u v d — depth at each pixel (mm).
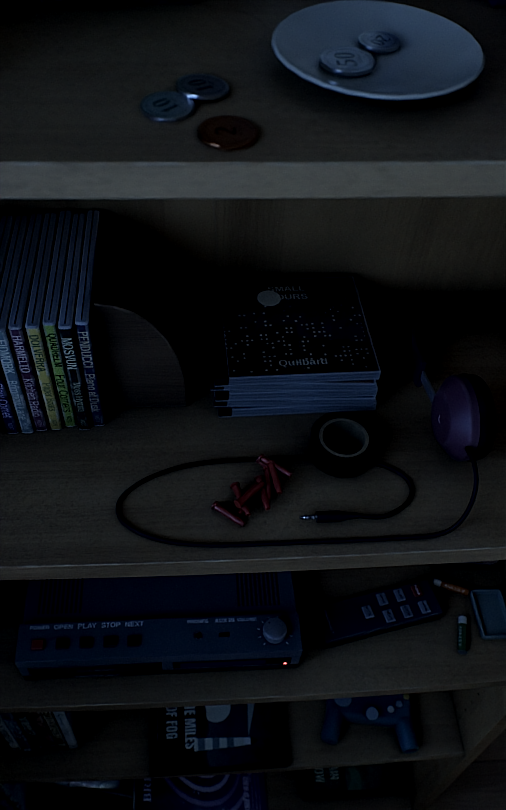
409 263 723
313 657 853
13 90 344
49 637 797
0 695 813
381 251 710
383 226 688
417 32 385
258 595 850
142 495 613
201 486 621
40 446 641
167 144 320
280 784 1359
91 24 391
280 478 616
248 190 324
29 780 1032
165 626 810
